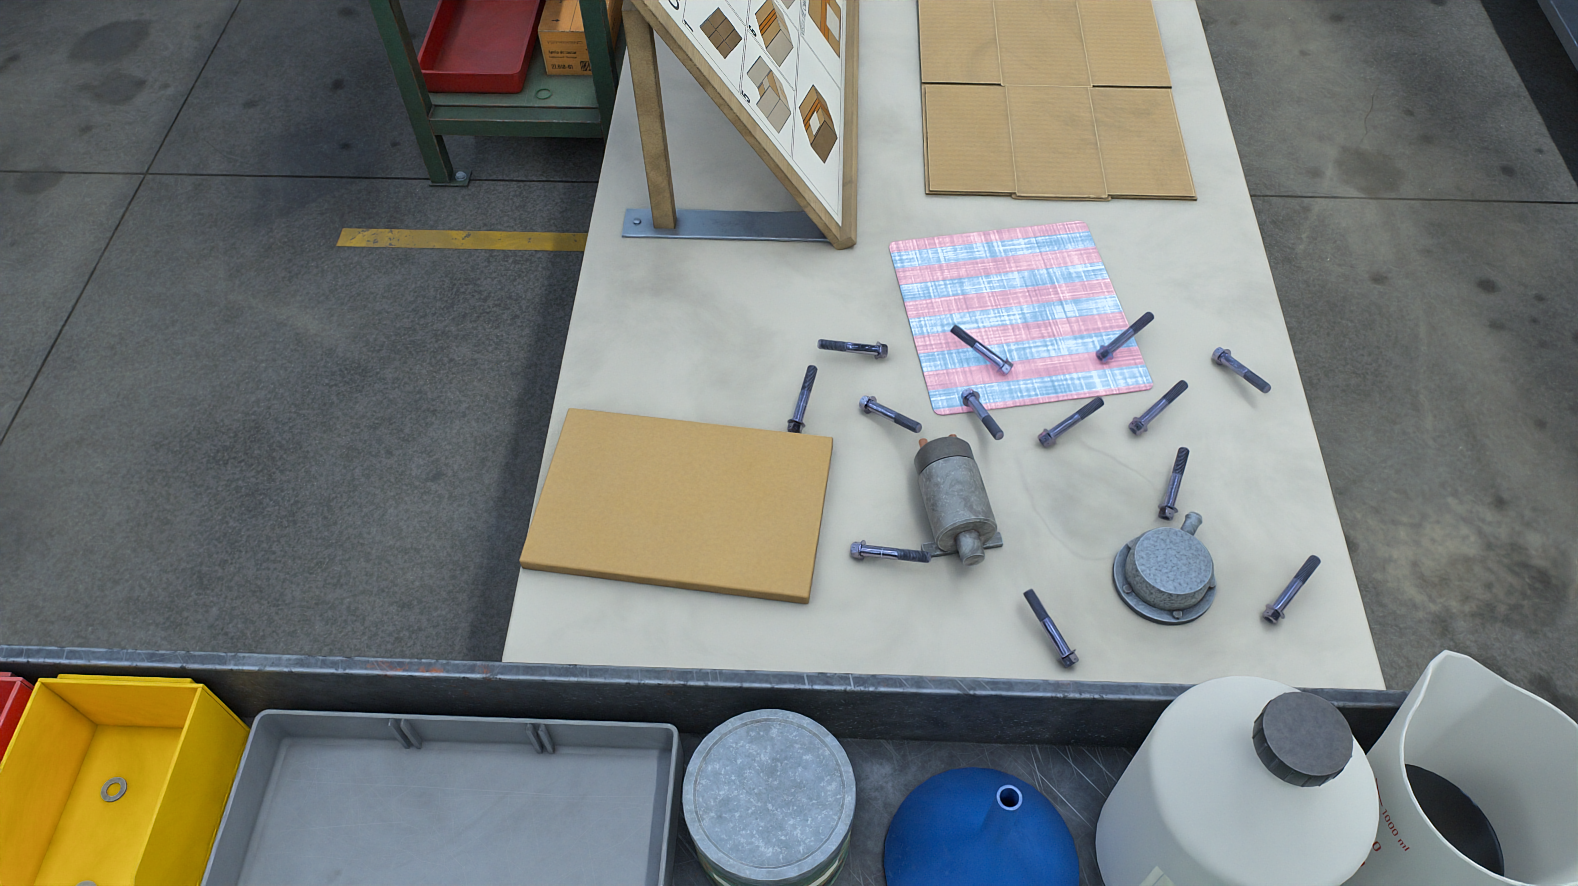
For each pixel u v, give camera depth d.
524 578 0.948
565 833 0.723
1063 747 0.757
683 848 0.721
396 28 2.066
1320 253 2.237
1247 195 1.207
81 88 2.566
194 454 1.978
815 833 0.649
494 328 2.140
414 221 2.308
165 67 2.607
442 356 2.102
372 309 2.171
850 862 0.715
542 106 2.246
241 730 0.756
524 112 2.239
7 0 2.766
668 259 1.159
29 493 1.934
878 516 0.980
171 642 1.772
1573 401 2.022
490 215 2.316
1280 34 2.645
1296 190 2.341
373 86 2.560
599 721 0.723
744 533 0.955
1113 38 1.353
